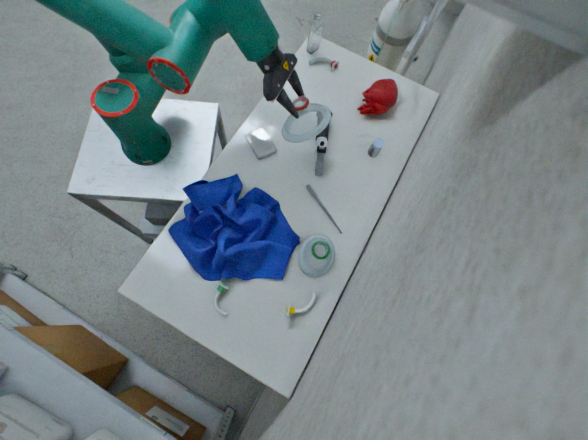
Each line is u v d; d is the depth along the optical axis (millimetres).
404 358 267
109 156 916
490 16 809
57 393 802
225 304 669
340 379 399
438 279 285
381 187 784
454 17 2085
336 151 810
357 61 914
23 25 1837
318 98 862
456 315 227
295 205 754
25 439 654
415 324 281
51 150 1588
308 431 410
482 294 211
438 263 304
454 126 542
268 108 840
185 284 677
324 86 876
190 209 706
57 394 801
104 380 1082
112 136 938
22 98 1676
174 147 939
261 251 683
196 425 1109
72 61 1775
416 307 298
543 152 232
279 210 744
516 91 351
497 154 309
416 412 210
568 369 128
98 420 788
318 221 744
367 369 332
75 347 1014
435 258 317
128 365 1187
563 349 135
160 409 1078
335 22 2002
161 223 1309
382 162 808
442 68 1267
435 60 1875
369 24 2015
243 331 654
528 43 400
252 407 1225
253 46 539
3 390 797
